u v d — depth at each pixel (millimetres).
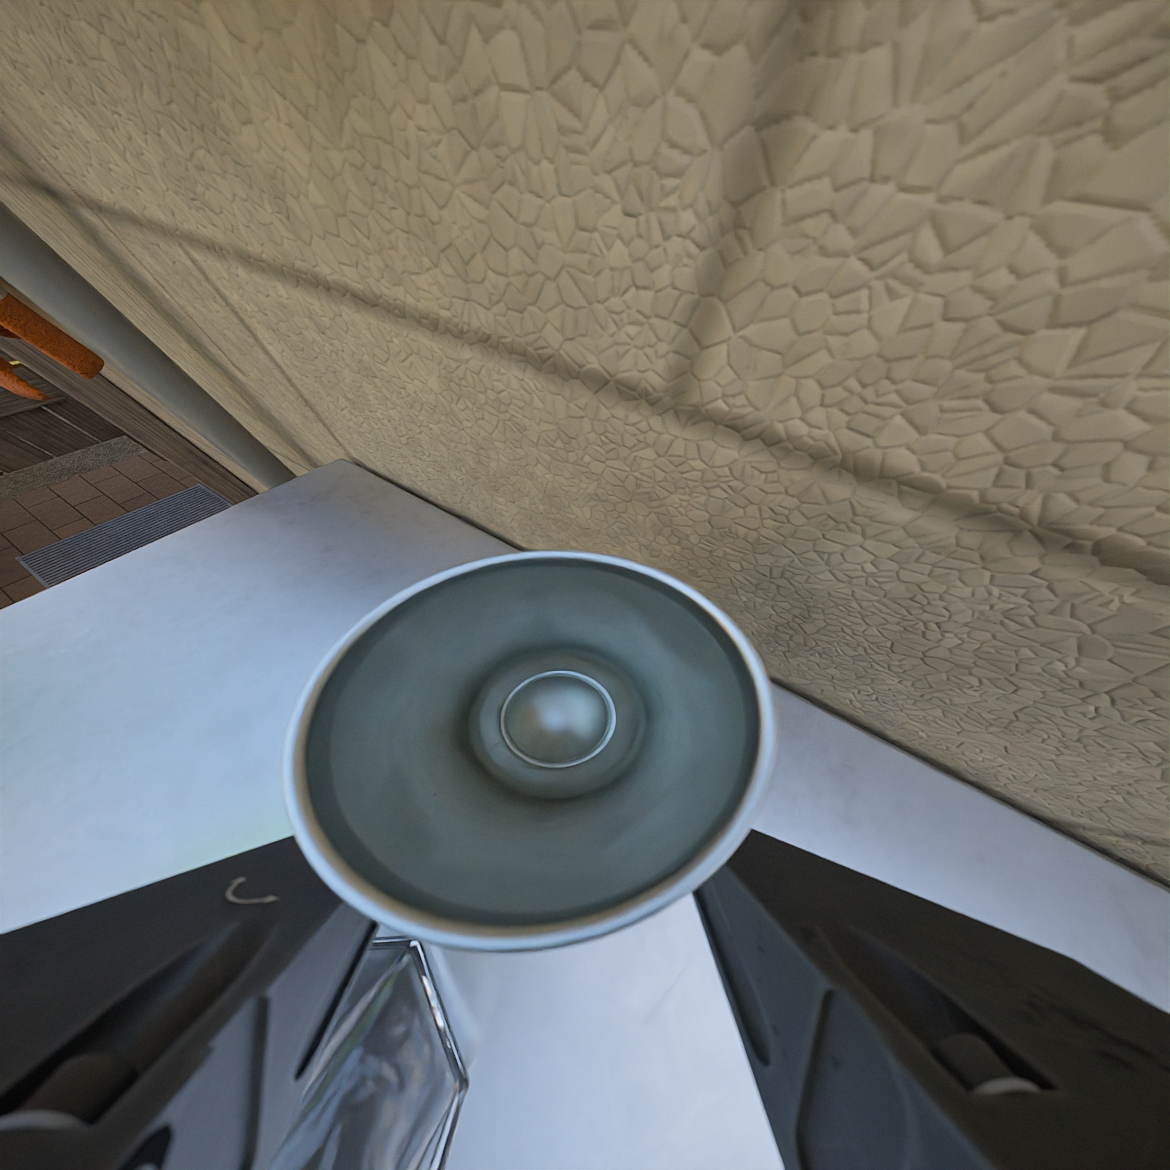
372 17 52
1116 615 64
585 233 60
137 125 93
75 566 1132
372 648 63
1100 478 51
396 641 69
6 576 1103
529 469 129
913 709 125
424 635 77
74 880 110
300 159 76
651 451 91
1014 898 118
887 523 73
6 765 126
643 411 83
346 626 162
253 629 159
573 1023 98
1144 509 51
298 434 255
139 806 121
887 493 68
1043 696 89
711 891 61
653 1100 92
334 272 99
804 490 77
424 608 70
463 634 93
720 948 56
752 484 83
